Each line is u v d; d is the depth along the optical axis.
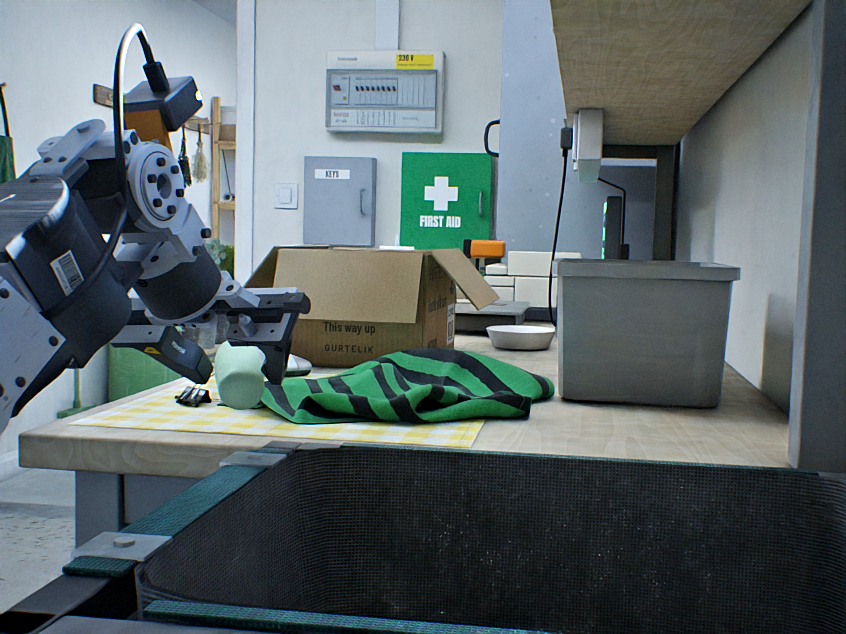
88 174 0.599
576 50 1.246
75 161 0.573
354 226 3.363
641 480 0.673
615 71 1.392
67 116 4.567
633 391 1.048
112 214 0.592
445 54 3.337
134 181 0.590
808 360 0.753
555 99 2.546
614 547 0.677
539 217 2.576
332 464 0.688
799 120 1.114
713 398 1.044
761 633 0.661
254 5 3.399
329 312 1.238
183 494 0.559
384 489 0.694
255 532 0.602
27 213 0.532
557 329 1.185
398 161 3.389
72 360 0.559
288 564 0.655
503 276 2.063
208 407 0.965
